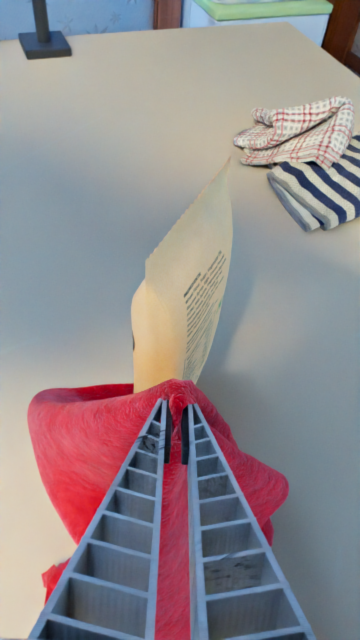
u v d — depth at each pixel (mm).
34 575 261
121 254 423
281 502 239
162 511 182
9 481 291
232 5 962
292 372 359
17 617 248
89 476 258
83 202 464
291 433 327
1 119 545
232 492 129
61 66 639
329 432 330
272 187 506
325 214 457
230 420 330
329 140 471
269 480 226
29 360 347
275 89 649
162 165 514
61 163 501
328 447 323
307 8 998
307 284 419
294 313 396
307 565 275
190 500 128
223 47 722
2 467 296
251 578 106
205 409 195
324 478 309
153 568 98
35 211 450
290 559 277
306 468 312
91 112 571
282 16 991
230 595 93
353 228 474
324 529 289
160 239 440
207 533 111
